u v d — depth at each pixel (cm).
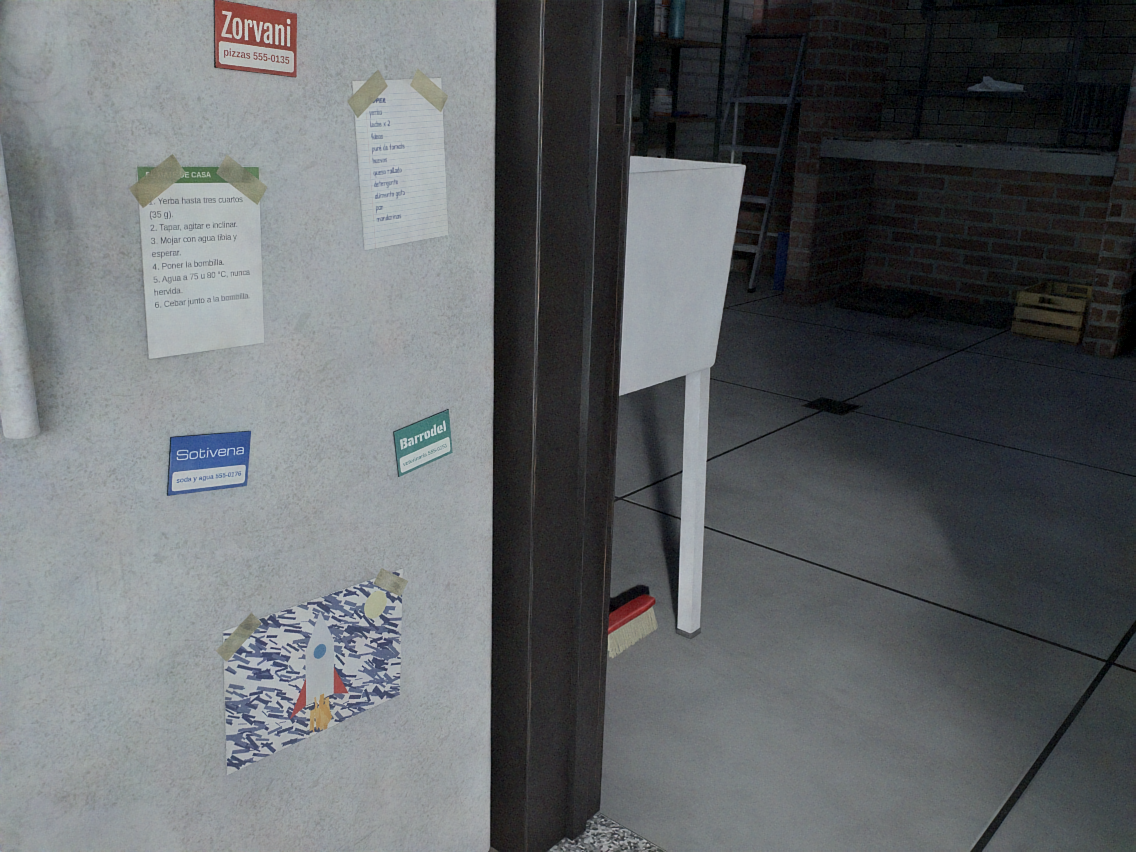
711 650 190.4
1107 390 373.2
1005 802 151.7
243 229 85.6
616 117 117.9
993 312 480.9
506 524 123.4
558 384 118.7
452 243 103.9
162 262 80.9
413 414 105.0
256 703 97.7
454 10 97.5
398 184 96.9
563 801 139.2
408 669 112.9
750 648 191.5
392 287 99.2
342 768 108.5
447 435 109.1
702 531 190.1
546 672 129.6
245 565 93.4
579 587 129.4
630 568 222.1
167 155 79.4
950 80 494.3
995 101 483.3
